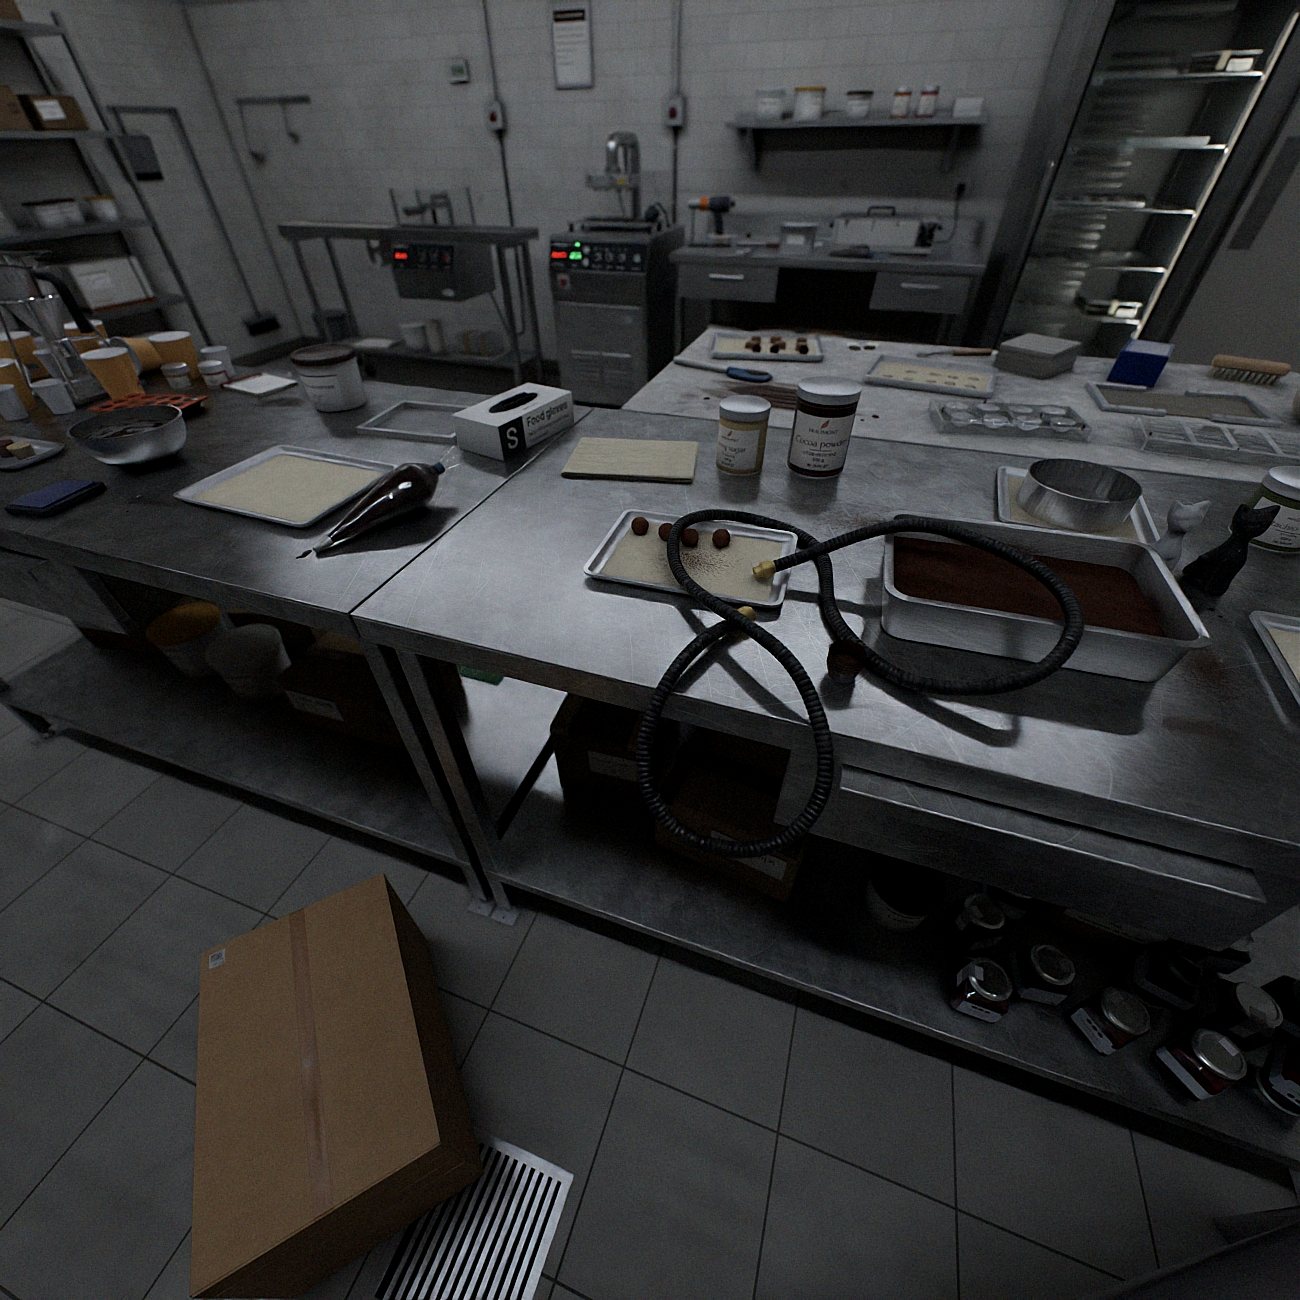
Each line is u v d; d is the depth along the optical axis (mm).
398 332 4640
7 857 1468
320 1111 833
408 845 1276
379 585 780
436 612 734
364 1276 921
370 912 1047
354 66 3590
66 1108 1085
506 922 1331
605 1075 1115
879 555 823
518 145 3564
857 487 981
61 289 1219
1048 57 2659
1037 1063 956
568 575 793
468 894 1385
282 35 3613
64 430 1212
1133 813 520
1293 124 2462
